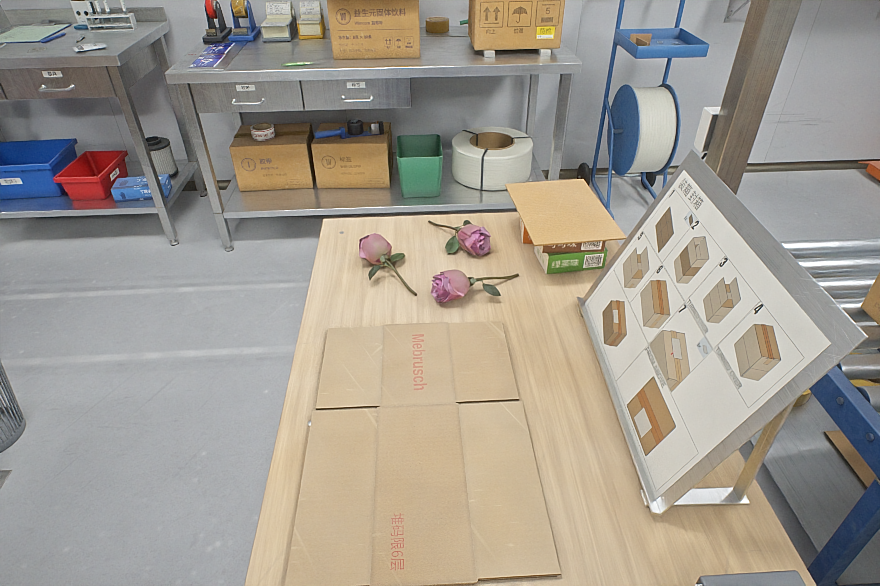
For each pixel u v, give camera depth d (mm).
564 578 683
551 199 1249
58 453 1715
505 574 680
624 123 2630
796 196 2981
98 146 2960
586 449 833
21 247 2650
